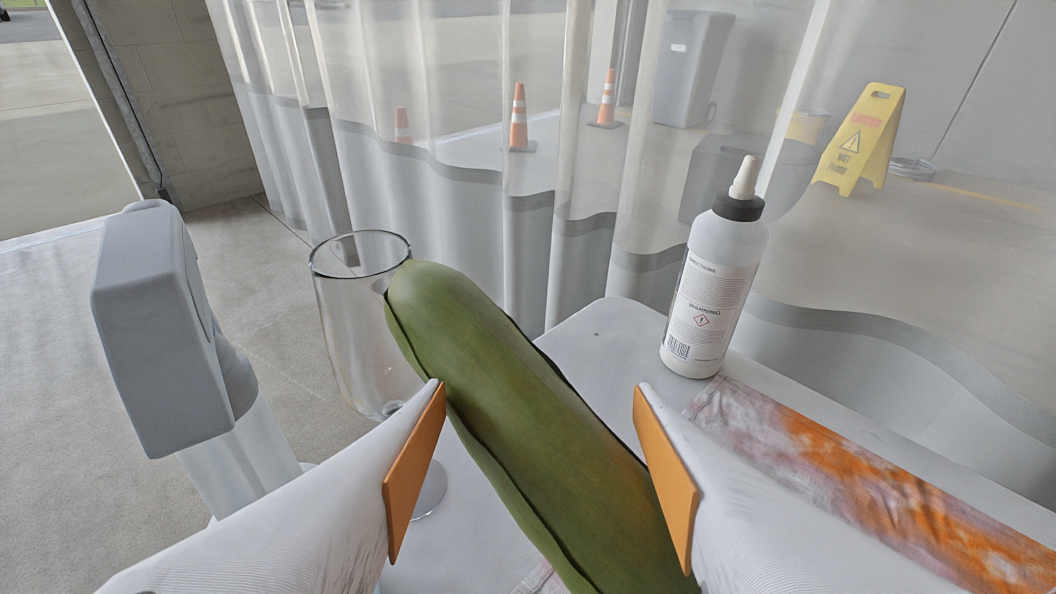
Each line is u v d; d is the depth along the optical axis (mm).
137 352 128
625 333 520
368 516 73
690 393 446
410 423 100
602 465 103
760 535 64
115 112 2111
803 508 69
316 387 1435
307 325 1688
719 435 404
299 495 73
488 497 354
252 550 61
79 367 1492
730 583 63
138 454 1224
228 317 1722
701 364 447
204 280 1928
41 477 1162
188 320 134
